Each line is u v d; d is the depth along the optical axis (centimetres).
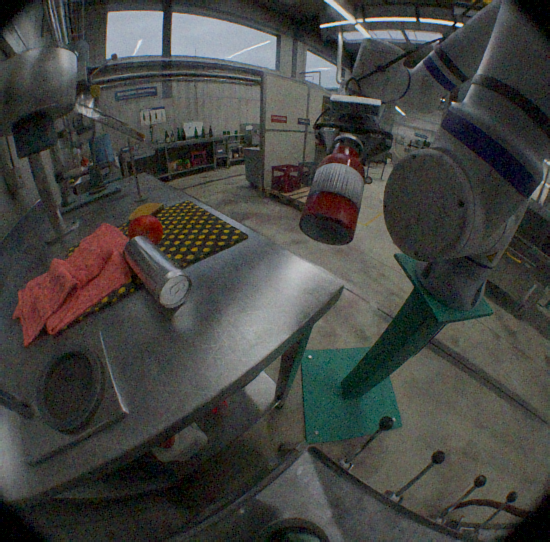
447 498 30.4
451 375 86.4
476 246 18.5
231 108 458.5
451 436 57.1
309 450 31.1
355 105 25.7
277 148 276.2
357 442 66.9
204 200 292.0
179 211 51.8
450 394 76.8
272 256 36.8
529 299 95.3
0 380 9.2
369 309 133.9
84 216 54.4
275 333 24.1
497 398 63.2
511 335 98.3
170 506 33.9
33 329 17.7
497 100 7.7
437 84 23.2
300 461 29.2
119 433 12.2
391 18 207.6
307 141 311.1
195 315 25.6
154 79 277.7
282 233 214.3
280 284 31.1
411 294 47.5
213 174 434.6
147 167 397.2
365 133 28.9
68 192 62.0
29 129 20.4
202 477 53.1
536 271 85.3
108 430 12.1
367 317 128.3
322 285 31.2
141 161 378.6
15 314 18.2
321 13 305.4
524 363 73.5
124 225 45.8
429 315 39.3
